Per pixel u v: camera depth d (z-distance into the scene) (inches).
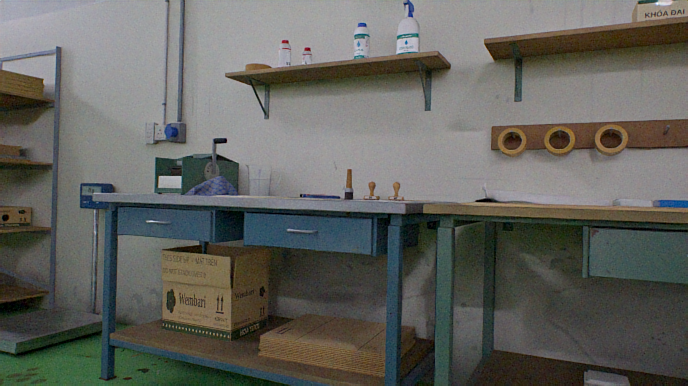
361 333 76.76
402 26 83.30
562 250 77.12
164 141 113.65
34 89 127.74
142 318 115.76
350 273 92.78
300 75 92.74
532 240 79.04
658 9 65.93
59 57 129.32
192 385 82.11
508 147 80.07
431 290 86.03
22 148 136.44
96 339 105.71
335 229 64.73
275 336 74.08
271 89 101.14
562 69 77.54
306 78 95.07
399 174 88.91
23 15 137.20
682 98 70.66
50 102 129.58
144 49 116.88
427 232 86.51
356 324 81.97
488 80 82.42
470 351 82.98
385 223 65.43
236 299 81.64
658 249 44.16
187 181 87.73
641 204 64.66
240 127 104.37
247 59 103.87
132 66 118.51
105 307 83.76
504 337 80.65
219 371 88.75
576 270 76.22
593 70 75.65
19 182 136.77
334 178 94.56
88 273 124.04
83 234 125.08
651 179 72.14
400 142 88.93
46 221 131.47
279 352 72.89
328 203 63.91
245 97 103.94
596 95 75.42
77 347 100.14
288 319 95.51
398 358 61.78
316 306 95.80
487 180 82.22
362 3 92.61
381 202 60.81
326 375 66.69
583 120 76.14
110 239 83.56
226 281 80.28
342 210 63.02
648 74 72.52
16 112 137.87
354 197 92.68
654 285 71.77
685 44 70.61
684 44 70.66
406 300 87.96
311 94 97.05
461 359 83.60
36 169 131.72
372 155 91.24
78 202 126.09
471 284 83.08
